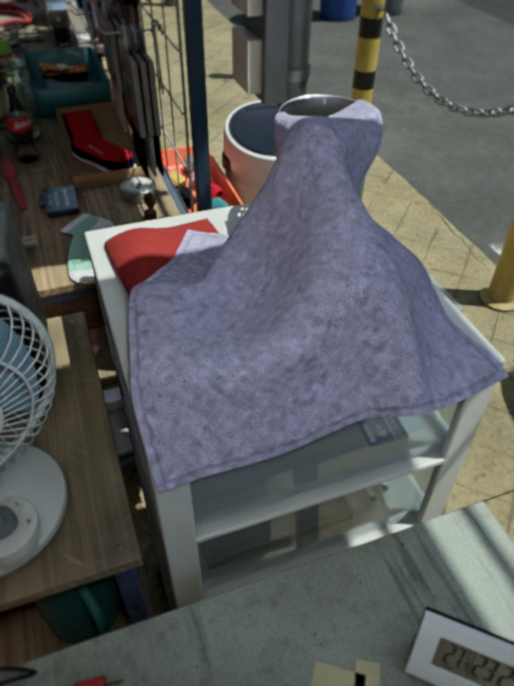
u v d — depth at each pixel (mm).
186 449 527
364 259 547
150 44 4302
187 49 898
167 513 586
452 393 591
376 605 622
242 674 572
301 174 596
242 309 588
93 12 1317
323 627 605
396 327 543
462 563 656
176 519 599
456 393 592
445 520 695
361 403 568
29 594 586
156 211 1232
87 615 832
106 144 1408
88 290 1110
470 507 708
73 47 1909
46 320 852
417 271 622
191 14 861
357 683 567
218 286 603
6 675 569
